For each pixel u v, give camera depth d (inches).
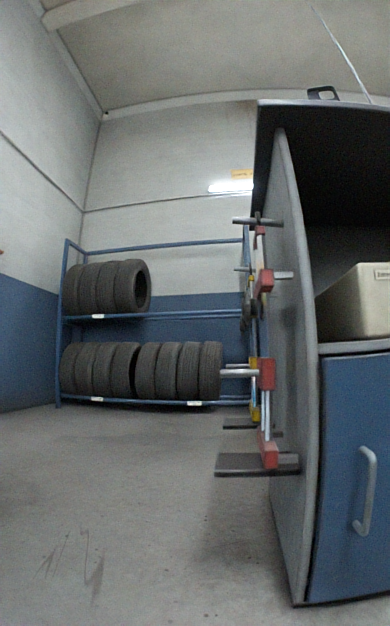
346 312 21.91
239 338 110.32
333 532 13.23
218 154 128.31
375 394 14.66
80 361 92.58
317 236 37.45
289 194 18.56
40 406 92.92
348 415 14.72
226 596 14.92
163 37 100.71
